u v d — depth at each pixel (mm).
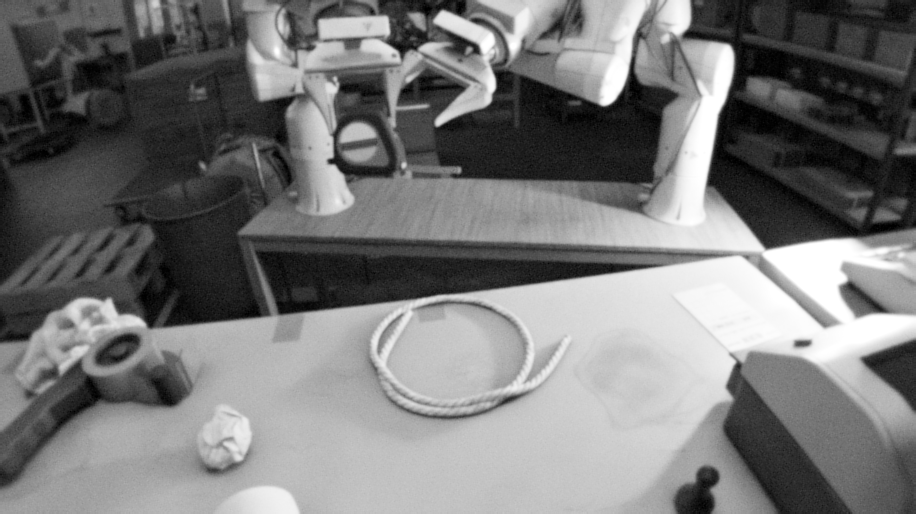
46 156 5009
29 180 4195
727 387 543
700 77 942
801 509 369
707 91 958
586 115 4875
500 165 3615
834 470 332
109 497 436
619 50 731
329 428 536
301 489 464
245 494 373
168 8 11258
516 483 468
